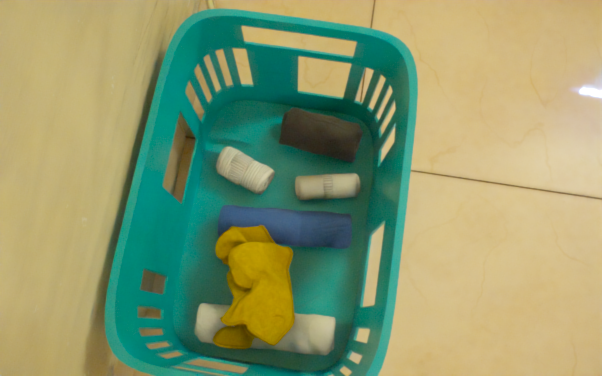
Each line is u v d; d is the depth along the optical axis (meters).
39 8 0.525
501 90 1.091
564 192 1.037
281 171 1.039
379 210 0.907
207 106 1.015
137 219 0.792
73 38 0.598
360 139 1.001
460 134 1.068
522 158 1.055
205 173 1.039
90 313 0.758
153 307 0.885
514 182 1.042
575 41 1.117
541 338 0.969
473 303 0.985
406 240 1.016
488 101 1.085
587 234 1.016
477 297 0.988
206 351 0.956
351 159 1.001
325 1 1.146
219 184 1.033
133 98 0.796
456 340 0.969
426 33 1.125
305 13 1.139
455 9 1.138
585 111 1.078
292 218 0.962
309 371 0.934
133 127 0.813
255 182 0.987
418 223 1.024
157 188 0.850
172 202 0.919
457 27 1.128
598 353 0.962
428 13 1.137
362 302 0.928
